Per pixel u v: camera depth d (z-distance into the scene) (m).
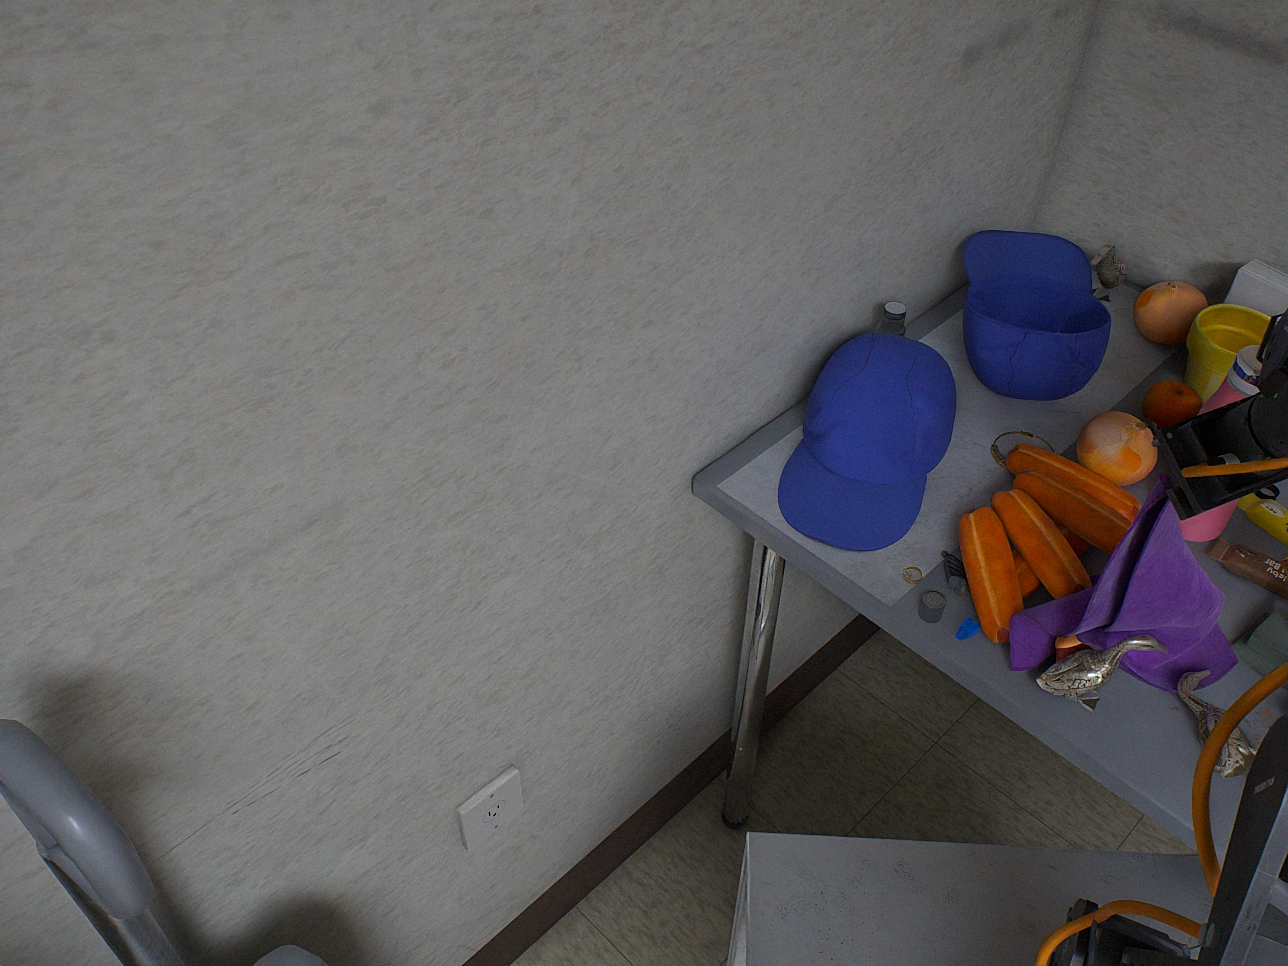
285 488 0.856
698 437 1.259
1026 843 1.781
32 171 0.607
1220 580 1.189
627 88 0.897
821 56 1.058
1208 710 1.039
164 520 0.790
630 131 0.925
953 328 1.483
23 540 0.718
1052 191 1.585
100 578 0.776
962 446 1.325
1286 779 0.458
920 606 1.142
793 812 1.812
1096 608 1.033
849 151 1.178
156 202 0.666
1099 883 1.013
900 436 1.217
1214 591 1.054
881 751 1.892
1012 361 1.293
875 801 1.828
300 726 1.017
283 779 1.039
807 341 1.325
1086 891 1.008
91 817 0.612
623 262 1.006
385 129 0.754
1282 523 1.220
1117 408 1.379
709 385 1.218
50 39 0.580
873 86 1.147
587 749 1.467
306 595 0.933
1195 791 0.525
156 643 0.843
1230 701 1.083
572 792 1.502
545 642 1.250
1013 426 1.351
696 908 1.698
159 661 0.855
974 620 1.147
